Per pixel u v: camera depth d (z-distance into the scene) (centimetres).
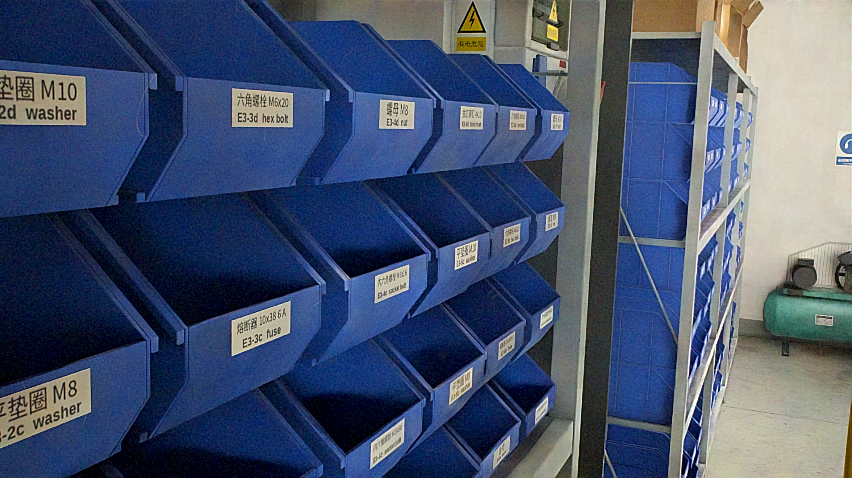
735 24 514.7
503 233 90.8
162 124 41.9
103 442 40.2
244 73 55.6
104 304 41.1
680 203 291.1
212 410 59.7
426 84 70.4
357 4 138.2
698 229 283.8
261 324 49.1
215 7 55.9
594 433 213.9
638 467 329.1
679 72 286.5
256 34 54.9
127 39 42.2
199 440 60.4
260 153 49.0
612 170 204.9
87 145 36.3
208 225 58.0
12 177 33.9
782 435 515.7
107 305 41.1
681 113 287.7
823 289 702.8
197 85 42.1
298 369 75.8
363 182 71.8
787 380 630.3
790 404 574.9
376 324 65.1
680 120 288.1
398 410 72.3
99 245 43.6
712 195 368.6
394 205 72.8
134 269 43.7
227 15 55.6
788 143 730.3
